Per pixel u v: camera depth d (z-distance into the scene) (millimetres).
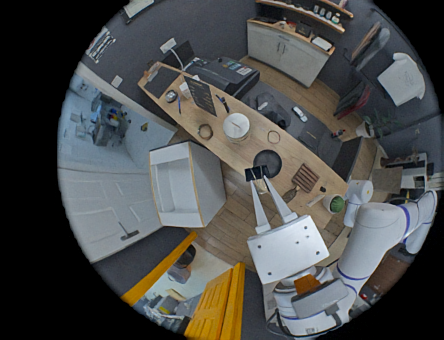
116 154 1151
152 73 601
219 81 572
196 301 837
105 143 930
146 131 1562
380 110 1047
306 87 1643
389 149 1303
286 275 104
